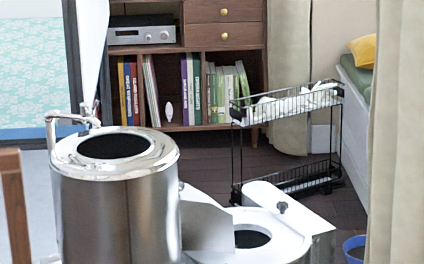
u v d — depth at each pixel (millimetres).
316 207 3684
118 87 4498
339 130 4169
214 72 4147
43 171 3515
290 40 3904
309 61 3938
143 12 4440
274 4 3906
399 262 1952
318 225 2419
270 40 4028
